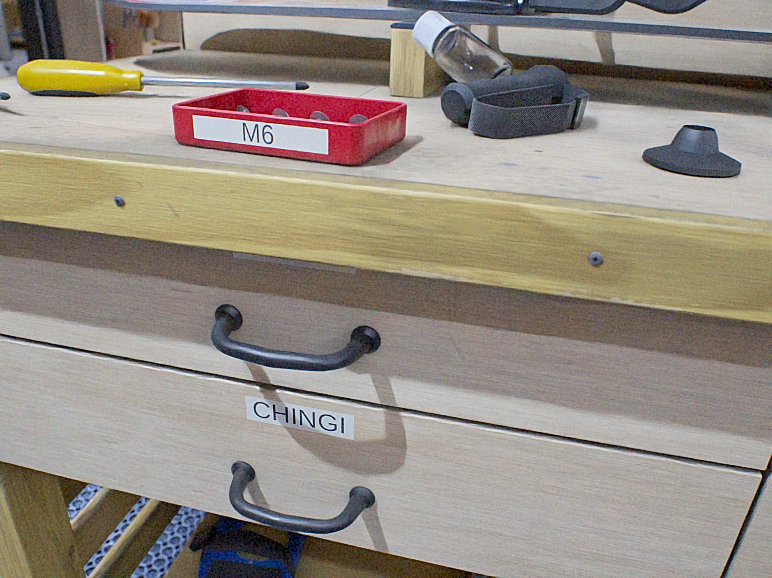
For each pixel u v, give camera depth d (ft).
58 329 1.569
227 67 2.515
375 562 3.185
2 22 23.399
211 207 1.154
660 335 1.187
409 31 1.864
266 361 1.253
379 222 1.085
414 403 1.396
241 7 1.978
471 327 1.279
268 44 3.066
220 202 1.145
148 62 2.602
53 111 1.570
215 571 3.034
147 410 1.615
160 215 1.189
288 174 1.111
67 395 1.668
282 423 1.516
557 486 1.400
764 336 1.138
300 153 1.179
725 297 0.994
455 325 1.286
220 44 3.124
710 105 2.097
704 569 1.402
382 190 1.060
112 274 1.449
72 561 2.334
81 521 2.737
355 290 1.308
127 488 1.775
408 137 1.420
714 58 2.626
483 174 1.154
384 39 2.924
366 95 1.962
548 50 2.774
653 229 0.977
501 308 1.244
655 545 1.406
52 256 1.470
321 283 1.321
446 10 1.925
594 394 1.277
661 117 1.821
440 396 1.371
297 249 1.148
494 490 1.449
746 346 1.155
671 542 1.391
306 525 1.452
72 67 1.740
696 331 1.166
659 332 1.185
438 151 1.306
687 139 1.237
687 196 1.079
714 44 2.603
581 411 1.301
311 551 3.233
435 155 1.273
